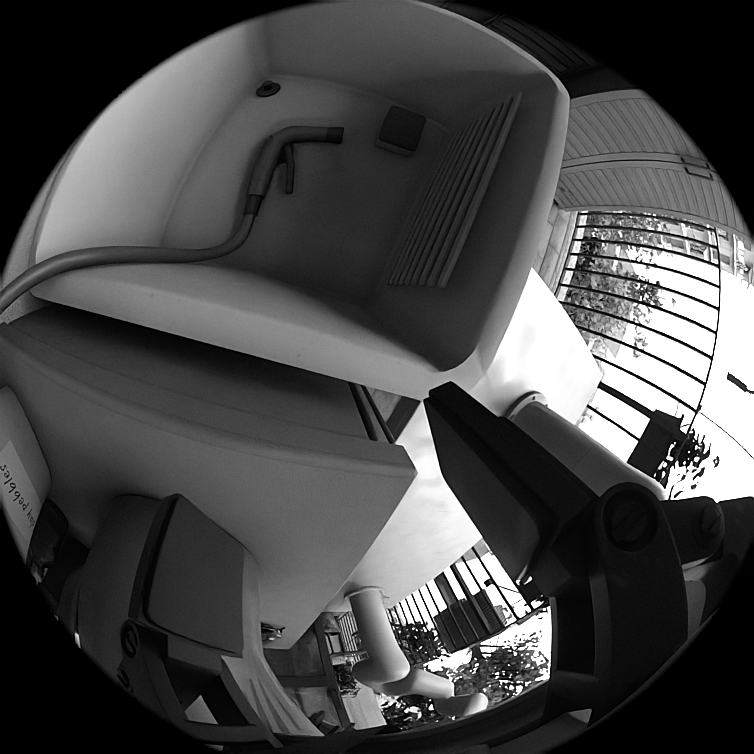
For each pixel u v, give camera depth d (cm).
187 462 8.9
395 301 31.4
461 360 18.1
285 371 19.4
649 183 27.2
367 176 29.2
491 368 34.1
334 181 28.4
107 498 7.8
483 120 17.1
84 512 7.2
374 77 15.5
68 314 8.4
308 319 15.9
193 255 20.8
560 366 39.0
